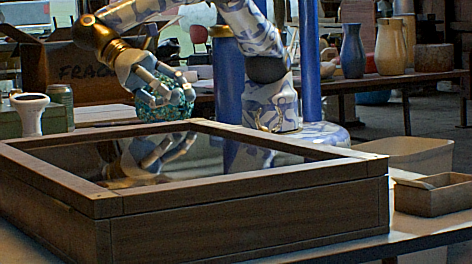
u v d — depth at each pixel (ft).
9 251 4.095
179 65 33.185
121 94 10.371
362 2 12.711
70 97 7.680
